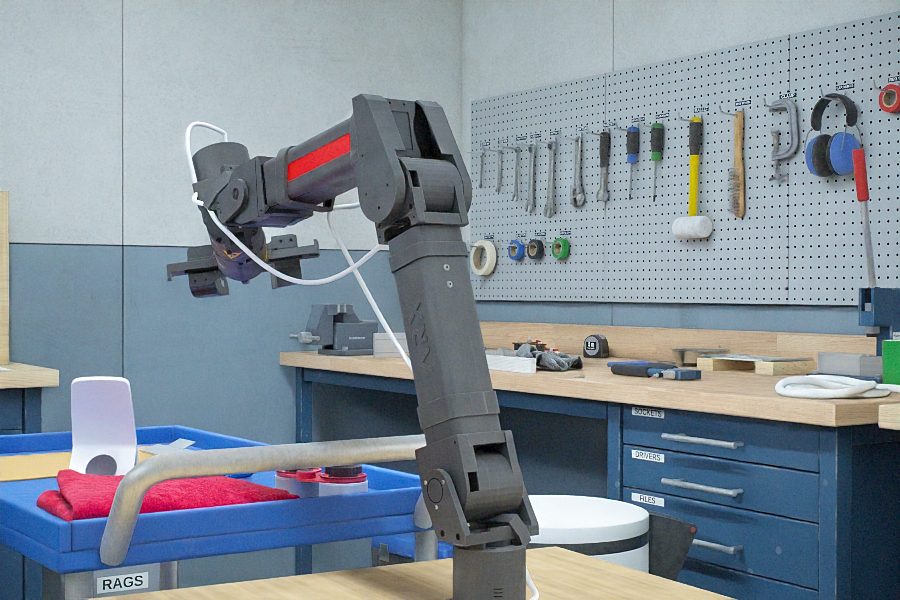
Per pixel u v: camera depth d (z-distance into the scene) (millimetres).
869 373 2840
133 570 3610
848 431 2374
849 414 2331
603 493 3944
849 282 3141
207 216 1422
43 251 3813
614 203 3857
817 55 3219
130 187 3948
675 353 3415
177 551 1267
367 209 1177
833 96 3115
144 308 3975
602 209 3902
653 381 2860
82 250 3873
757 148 3385
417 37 4472
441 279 1148
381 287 4410
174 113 4018
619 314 3878
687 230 3518
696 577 2666
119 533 1204
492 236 4376
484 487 1102
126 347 3947
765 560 2510
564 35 4088
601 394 2840
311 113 4264
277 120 4200
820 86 3212
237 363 4138
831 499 2368
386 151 1155
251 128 4153
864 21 3100
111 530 1204
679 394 2637
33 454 1880
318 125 4278
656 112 3703
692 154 3536
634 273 3785
